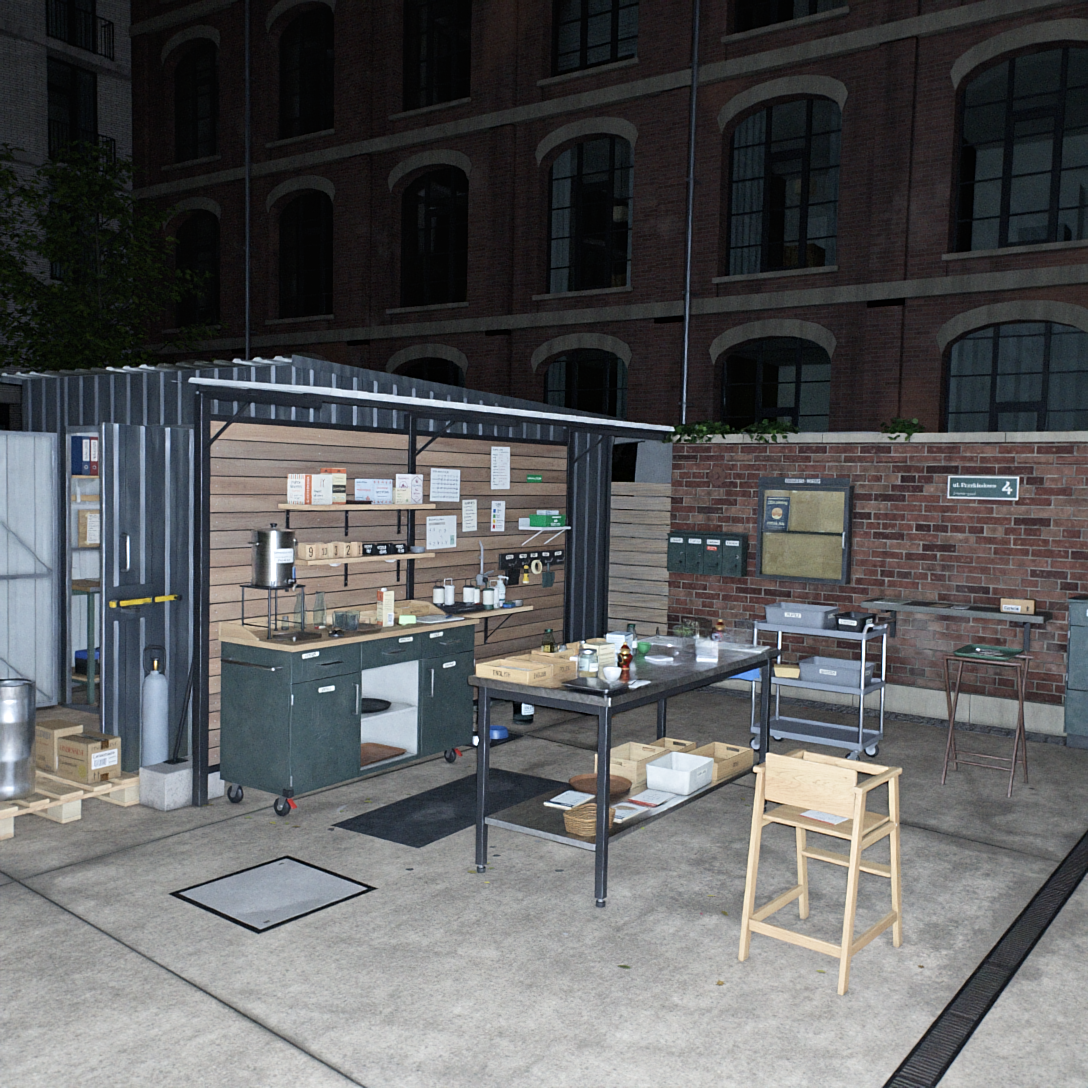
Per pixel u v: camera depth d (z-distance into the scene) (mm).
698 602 9626
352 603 6687
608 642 5340
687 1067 3343
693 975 3958
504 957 4067
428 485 7214
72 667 8784
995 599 8210
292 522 6254
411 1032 3512
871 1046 3501
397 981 3859
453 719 6608
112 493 6145
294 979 3861
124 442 6184
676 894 4724
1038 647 8052
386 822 5596
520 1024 3577
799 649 9103
